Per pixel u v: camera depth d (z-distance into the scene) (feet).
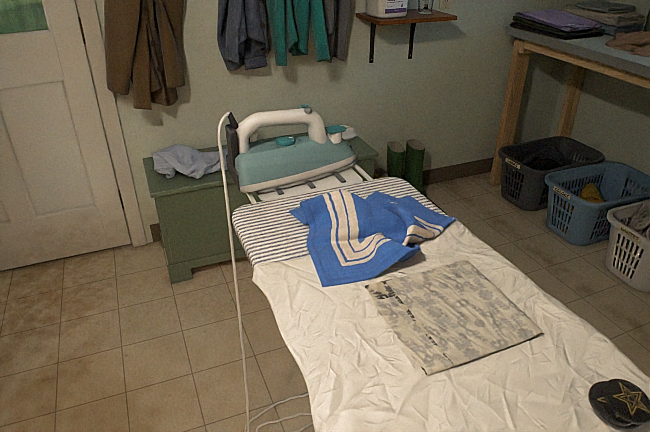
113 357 5.894
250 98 7.482
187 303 6.739
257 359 5.884
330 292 2.399
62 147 6.835
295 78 7.600
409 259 2.625
